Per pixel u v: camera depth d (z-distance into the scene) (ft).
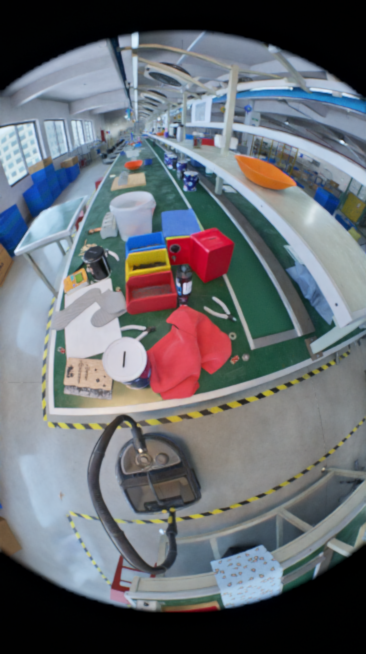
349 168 0.595
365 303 0.774
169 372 1.622
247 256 2.481
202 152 2.617
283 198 1.435
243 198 3.648
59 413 1.386
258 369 1.687
